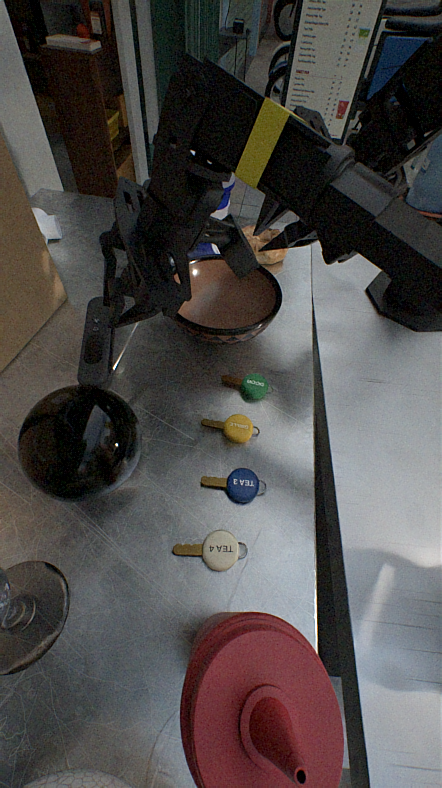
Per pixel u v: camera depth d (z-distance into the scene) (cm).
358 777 32.7
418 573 41.1
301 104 206.1
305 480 31.3
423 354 63.8
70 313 42.6
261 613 11.9
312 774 8.6
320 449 55.6
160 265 29.4
